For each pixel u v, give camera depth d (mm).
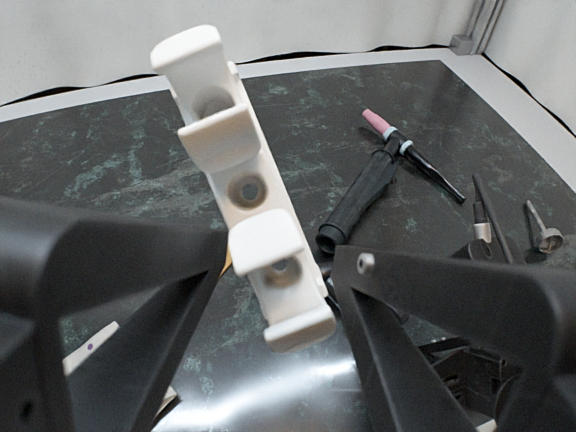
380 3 707
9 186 473
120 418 53
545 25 675
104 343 65
